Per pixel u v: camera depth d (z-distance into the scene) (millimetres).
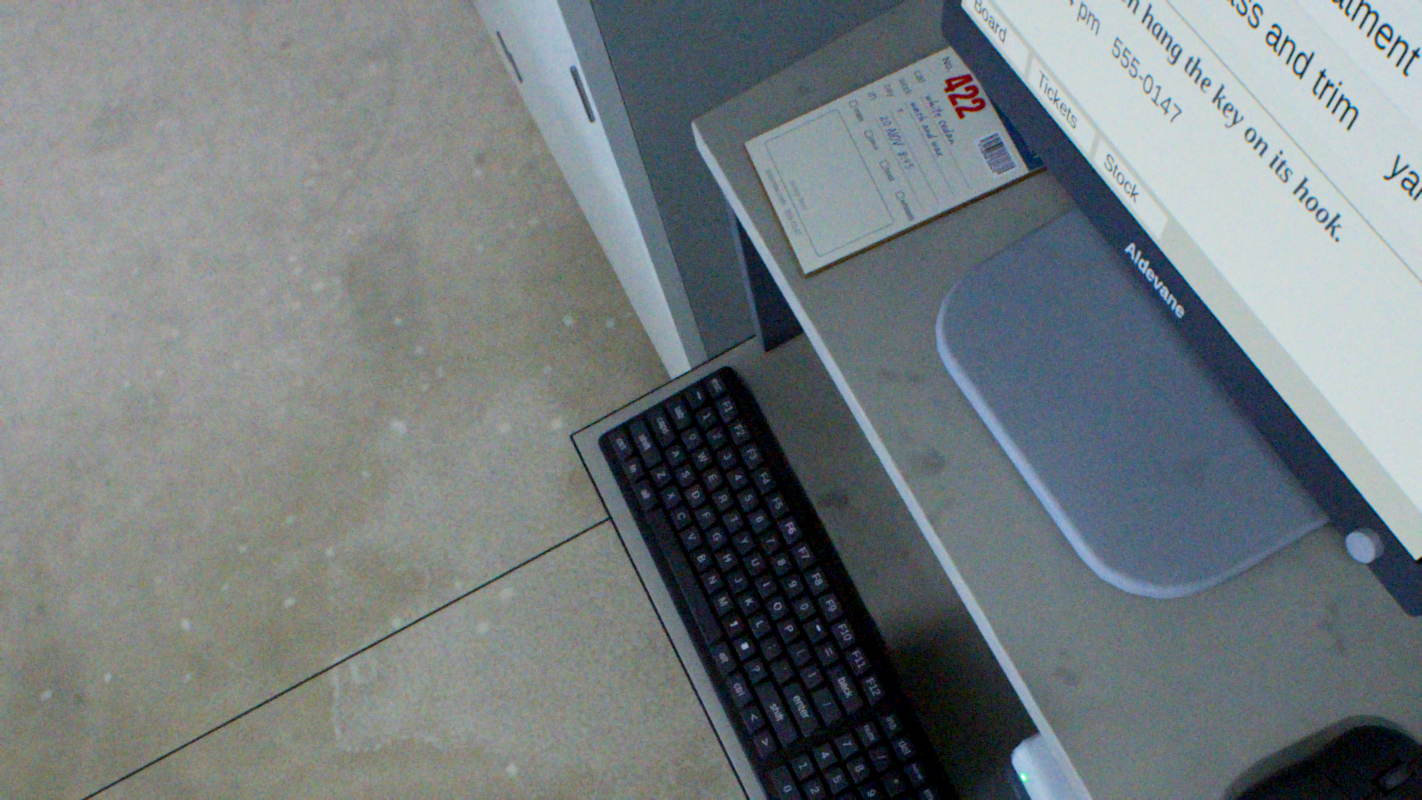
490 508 1896
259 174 2164
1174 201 373
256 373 2057
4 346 2191
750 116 598
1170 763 481
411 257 2048
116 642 1982
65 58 2340
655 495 801
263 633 1927
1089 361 512
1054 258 527
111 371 2125
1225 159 339
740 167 592
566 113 1225
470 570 1877
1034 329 521
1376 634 476
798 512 777
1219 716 481
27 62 2359
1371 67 273
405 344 2007
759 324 792
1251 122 321
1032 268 528
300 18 2236
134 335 2134
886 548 779
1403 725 466
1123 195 398
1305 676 478
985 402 518
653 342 1865
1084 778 486
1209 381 498
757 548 778
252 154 2179
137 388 2103
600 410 1898
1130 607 499
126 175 2231
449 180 2071
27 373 2164
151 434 2072
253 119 2199
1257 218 339
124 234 2197
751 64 941
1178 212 374
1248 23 303
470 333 1985
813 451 807
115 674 1967
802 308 566
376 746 1836
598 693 1782
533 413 1922
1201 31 320
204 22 2285
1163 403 500
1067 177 427
